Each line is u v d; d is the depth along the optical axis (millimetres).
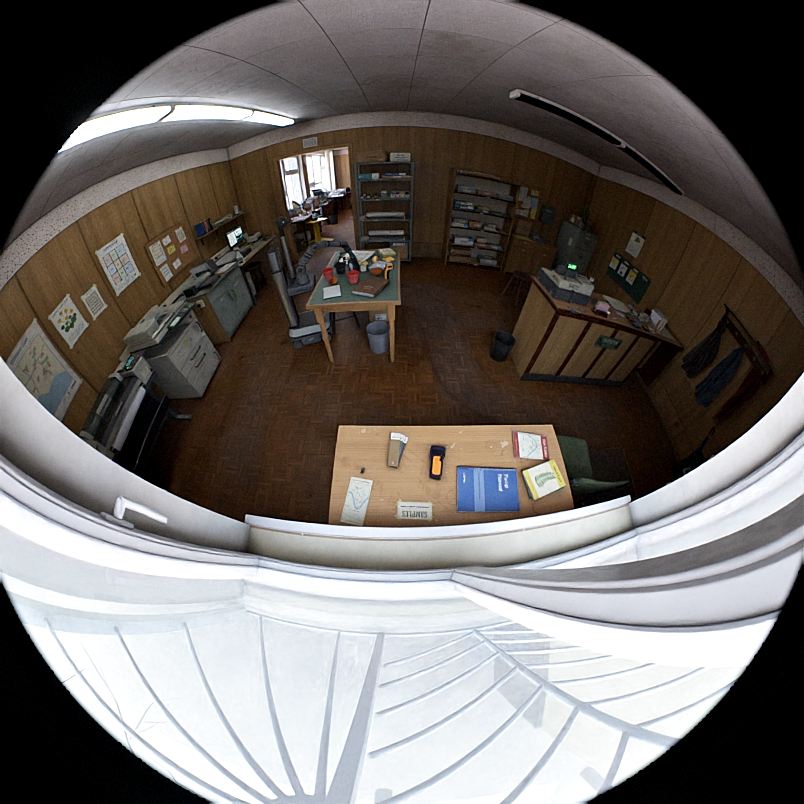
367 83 772
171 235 1626
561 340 1876
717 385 1073
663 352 1930
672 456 1794
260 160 2122
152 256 1465
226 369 2463
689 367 1464
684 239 1008
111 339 1222
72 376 781
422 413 2132
